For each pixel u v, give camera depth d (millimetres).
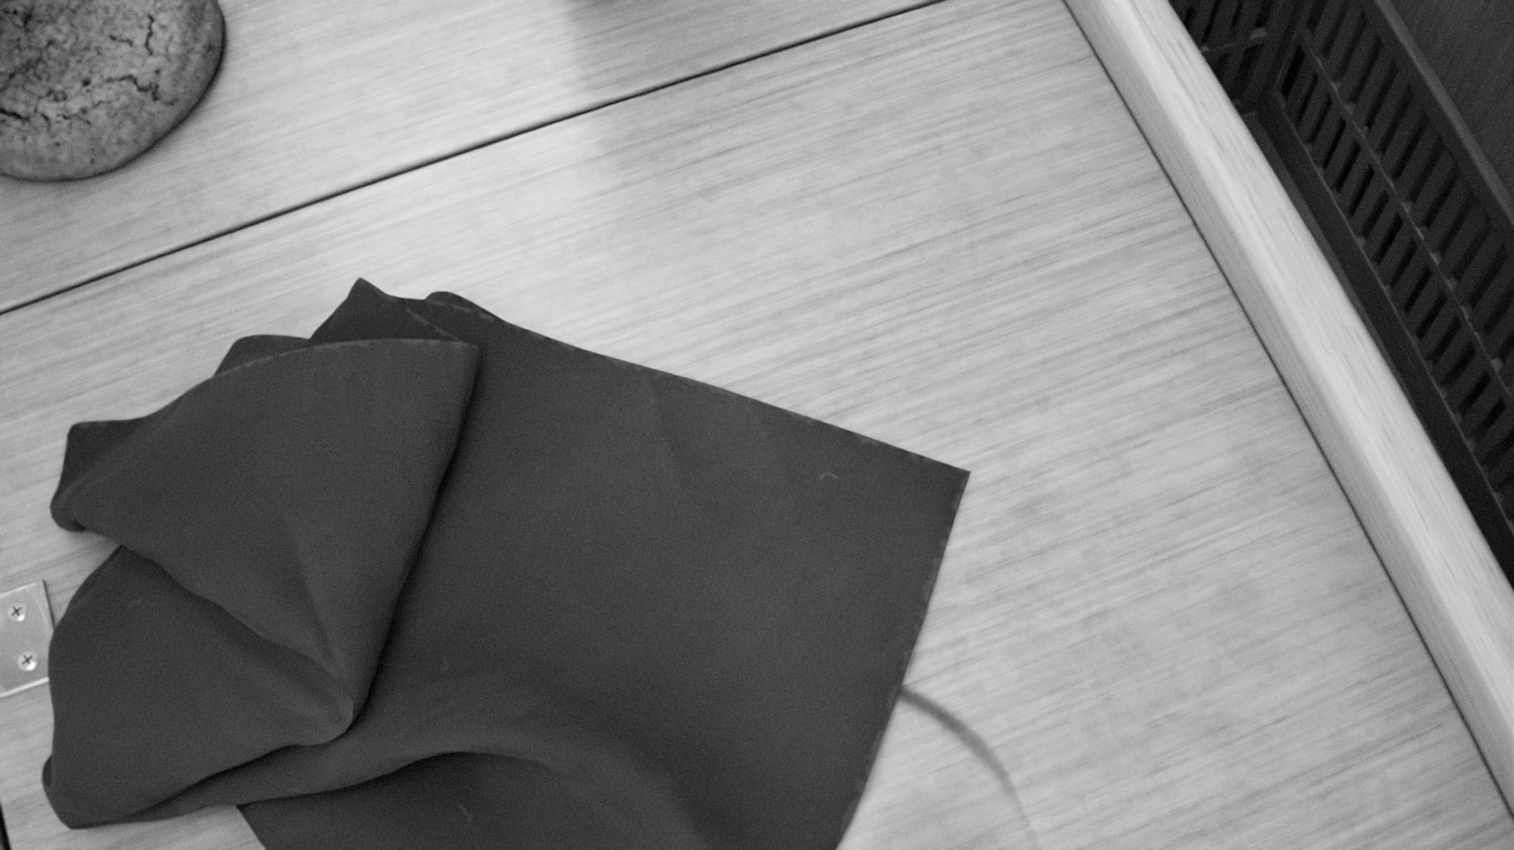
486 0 530
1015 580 450
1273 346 473
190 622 427
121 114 499
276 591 419
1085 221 494
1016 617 446
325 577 422
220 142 510
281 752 418
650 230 495
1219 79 1303
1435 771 427
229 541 427
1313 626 443
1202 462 463
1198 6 1203
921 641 444
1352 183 1248
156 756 406
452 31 525
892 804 426
